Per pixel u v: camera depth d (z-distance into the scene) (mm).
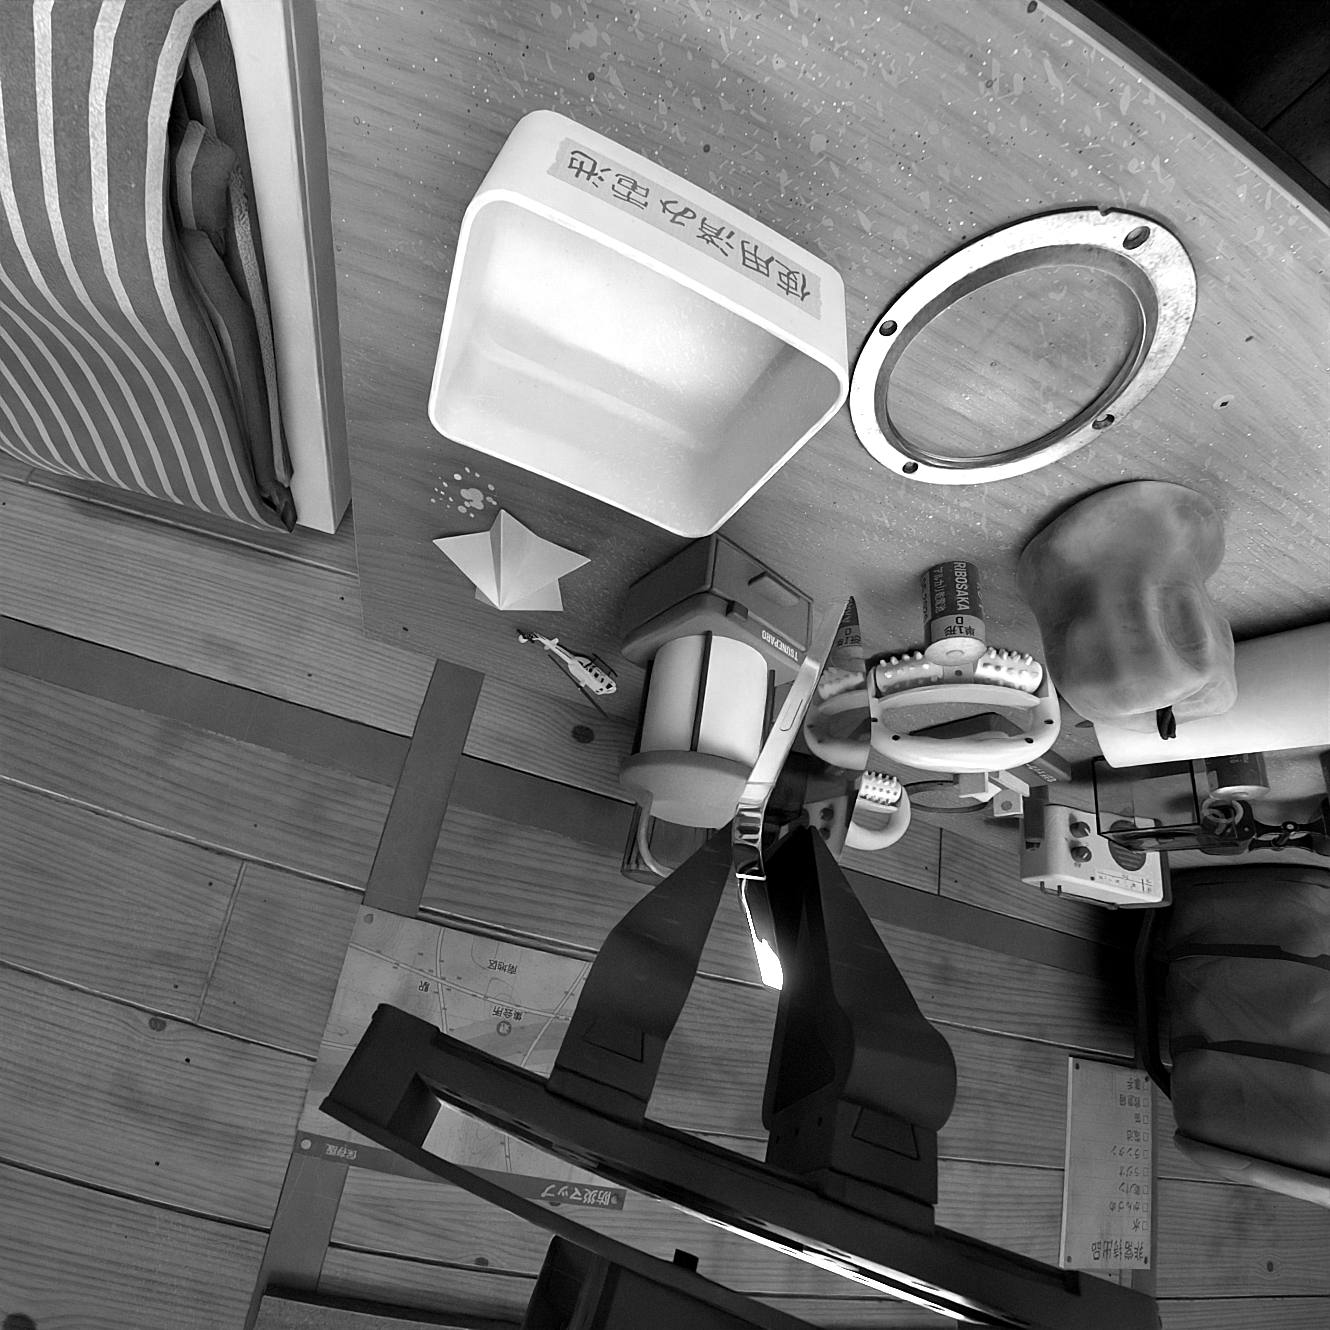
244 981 531
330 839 584
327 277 371
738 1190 85
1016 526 274
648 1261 70
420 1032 108
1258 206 133
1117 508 228
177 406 378
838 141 155
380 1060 104
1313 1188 438
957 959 709
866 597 366
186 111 246
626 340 241
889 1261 76
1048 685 348
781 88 147
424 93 169
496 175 150
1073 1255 630
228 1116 497
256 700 599
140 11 193
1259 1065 507
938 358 210
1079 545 242
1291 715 252
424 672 651
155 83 204
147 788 555
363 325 266
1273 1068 495
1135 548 228
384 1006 113
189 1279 451
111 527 614
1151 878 542
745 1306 65
